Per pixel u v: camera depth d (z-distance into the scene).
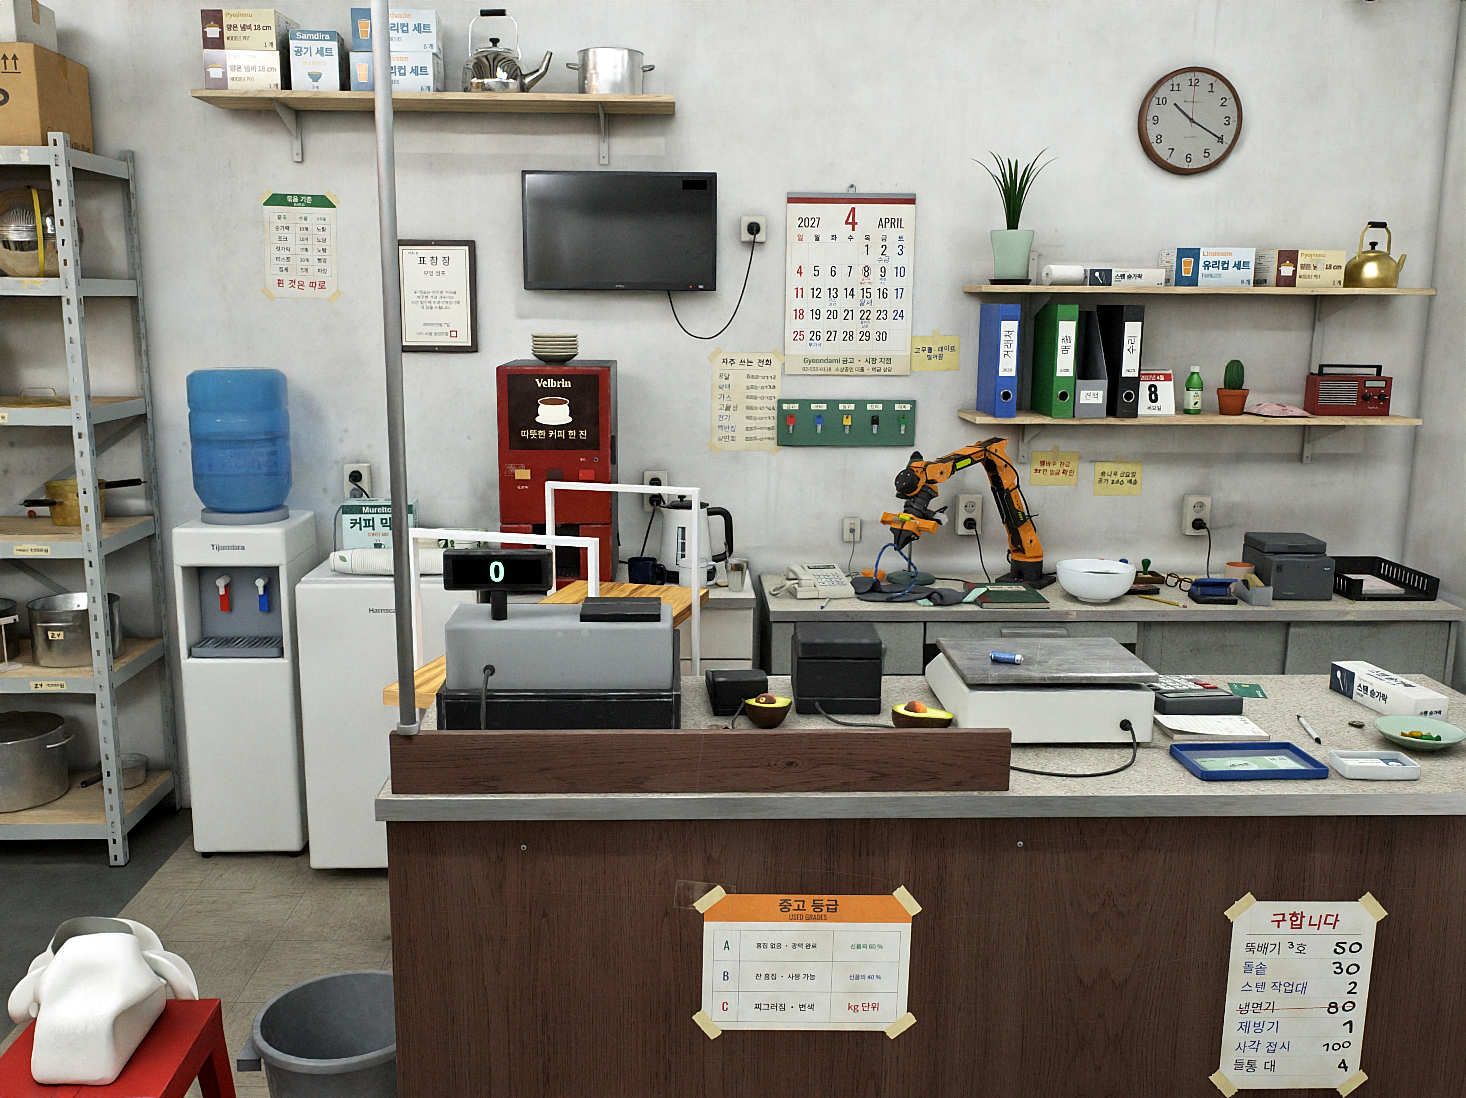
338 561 3.583
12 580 4.052
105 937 2.001
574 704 1.952
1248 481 4.116
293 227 3.881
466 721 1.952
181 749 4.171
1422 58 3.892
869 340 3.989
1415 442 4.100
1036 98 3.879
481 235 3.903
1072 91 3.879
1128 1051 1.945
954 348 4.009
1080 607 3.690
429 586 3.525
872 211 3.918
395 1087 2.290
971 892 1.889
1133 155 3.919
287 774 3.776
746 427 4.034
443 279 3.915
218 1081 2.174
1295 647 3.734
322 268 3.906
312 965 3.219
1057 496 4.106
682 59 3.827
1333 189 3.956
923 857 1.876
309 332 3.940
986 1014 1.926
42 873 3.721
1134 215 3.952
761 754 1.835
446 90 3.823
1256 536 3.909
